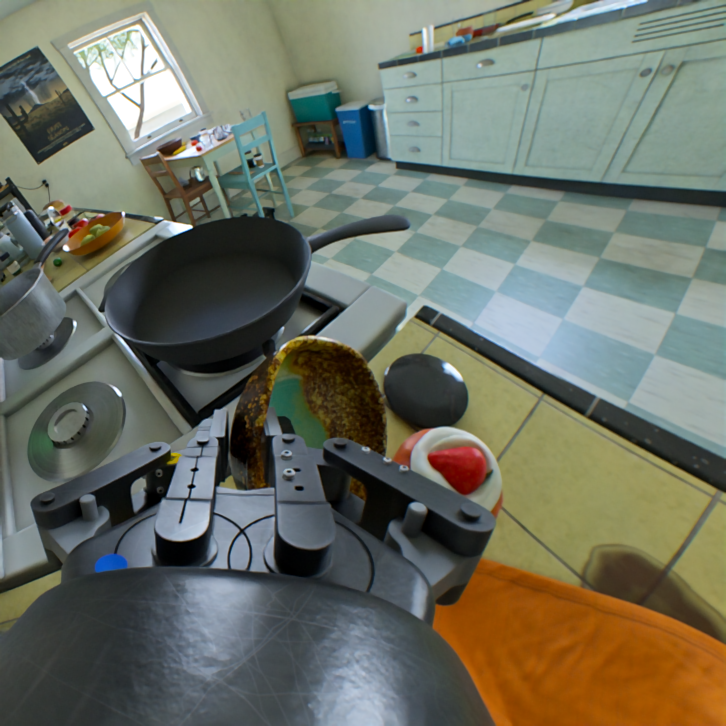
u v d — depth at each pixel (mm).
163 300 398
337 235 212
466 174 842
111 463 108
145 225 732
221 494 75
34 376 559
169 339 340
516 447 81
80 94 1842
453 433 92
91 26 1463
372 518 56
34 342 522
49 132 1992
